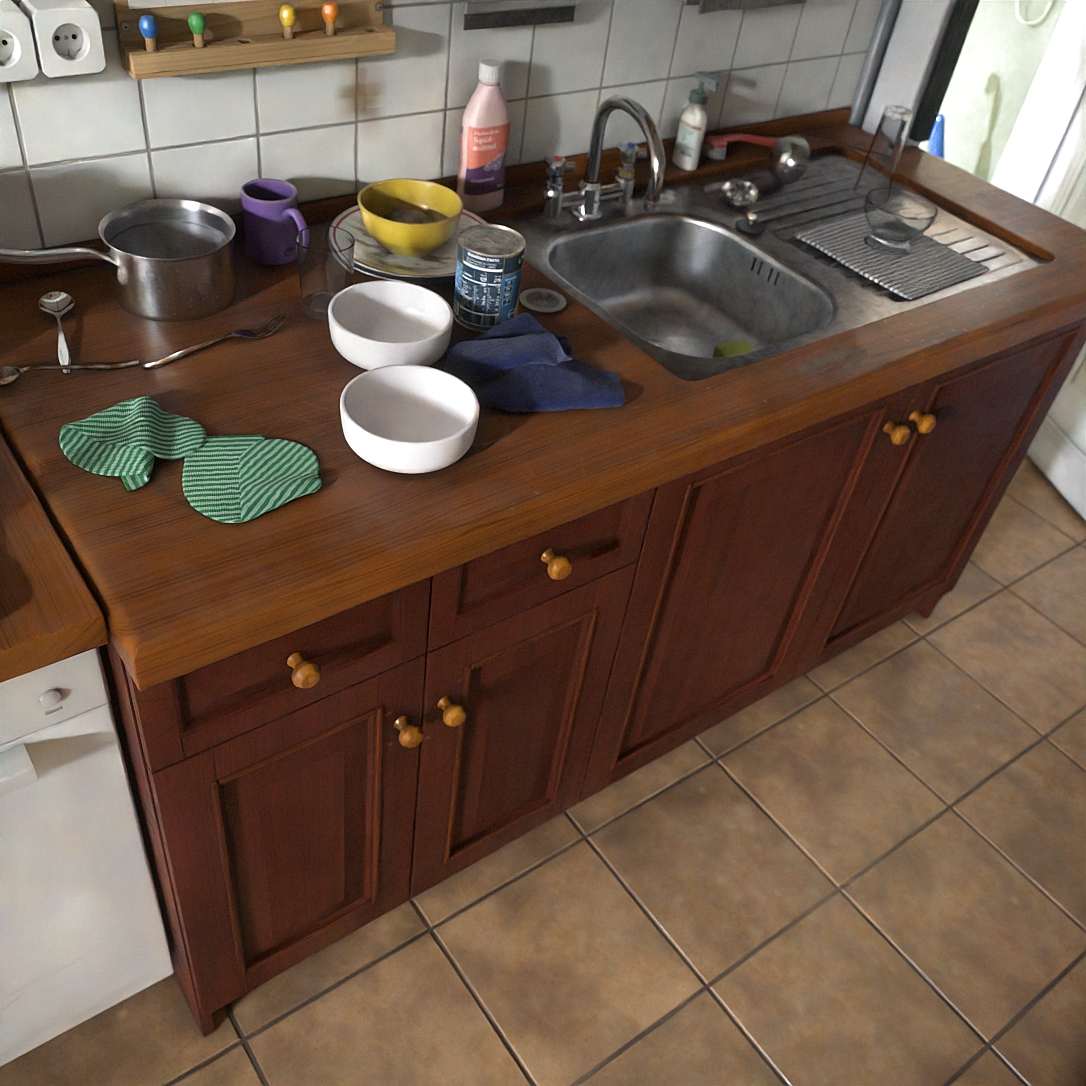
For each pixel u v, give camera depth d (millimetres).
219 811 1221
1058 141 2843
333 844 1431
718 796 2025
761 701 2217
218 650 1001
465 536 1125
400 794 1455
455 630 1292
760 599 1786
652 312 1868
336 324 1282
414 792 1475
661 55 1792
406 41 1498
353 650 1207
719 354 1739
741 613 1774
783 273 1719
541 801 1759
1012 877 1970
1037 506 2853
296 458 1168
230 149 1439
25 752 1064
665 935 1802
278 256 1470
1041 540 2744
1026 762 2181
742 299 1803
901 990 1778
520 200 1735
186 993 1579
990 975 1818
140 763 1145
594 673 1583
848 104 2166
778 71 1985
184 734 1109
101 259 1294
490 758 1552
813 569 1852
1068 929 1902
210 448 1163
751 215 1774
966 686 2321
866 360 1485
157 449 1141
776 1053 1674
